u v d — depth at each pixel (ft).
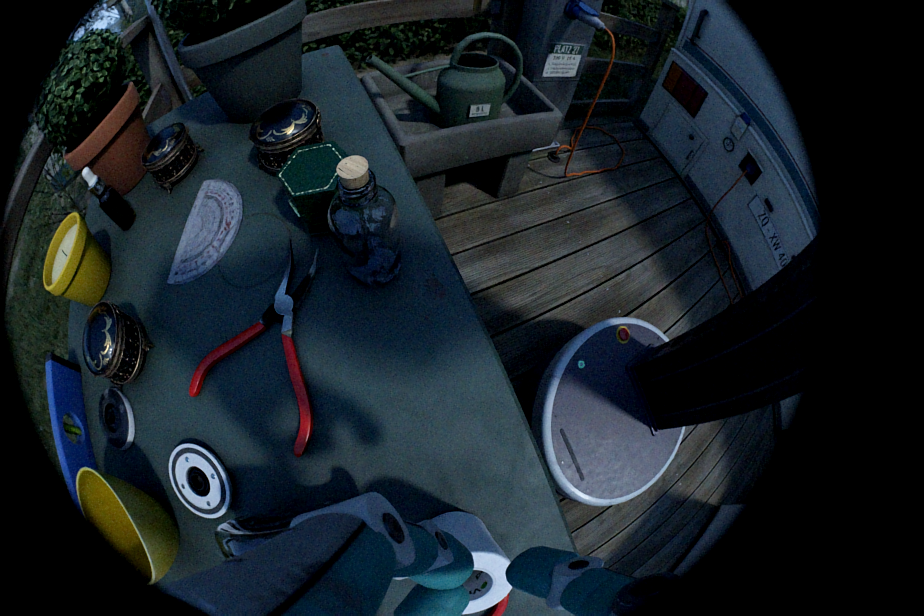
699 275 3.412
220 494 0.493
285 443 0.594
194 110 1.147
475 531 0.402
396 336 0.706
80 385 0.569
